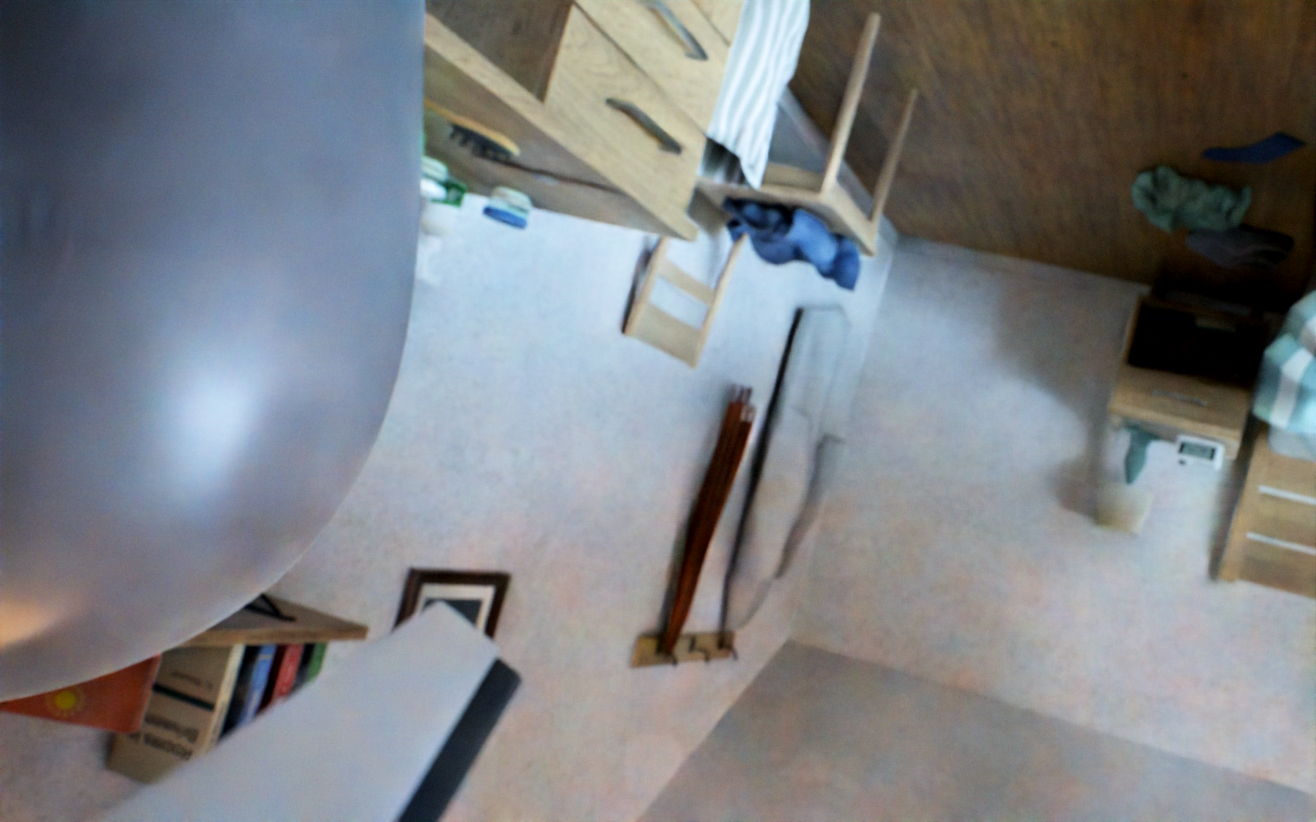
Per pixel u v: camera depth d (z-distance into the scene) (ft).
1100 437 13.551
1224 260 11.125
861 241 9.056
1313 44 7.122
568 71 4.793
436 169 5.601
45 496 0.735
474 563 7.623
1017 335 13.868
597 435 8.707
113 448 0.752
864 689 13.389
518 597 8.225
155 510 0.784
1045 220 12.125
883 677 13.637
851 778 12.028
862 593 13.976
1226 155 9.107
